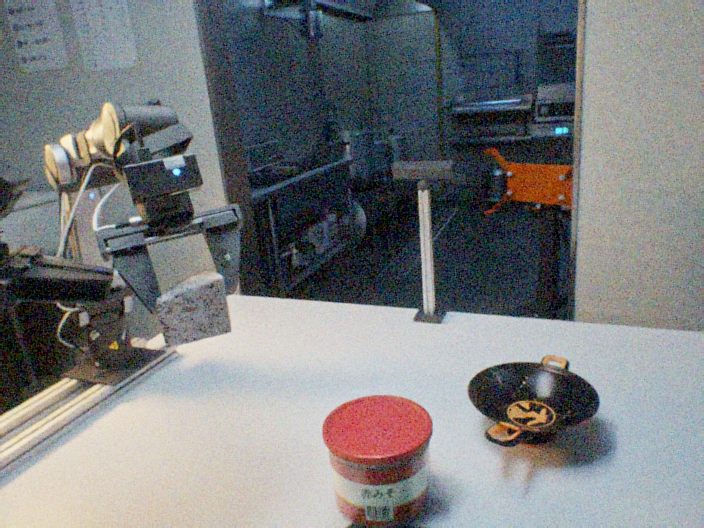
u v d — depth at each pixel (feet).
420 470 2.020
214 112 5.146
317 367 3.300
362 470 1.950
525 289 10.814
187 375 3.338
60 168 2.528
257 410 2.900
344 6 16.055
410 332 3.664
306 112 14.668
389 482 1.958
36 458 2.654
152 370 3.381
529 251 13.141
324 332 3.775
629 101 3.946
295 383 3.139
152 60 5.218
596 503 2.086
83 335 6.801
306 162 12.639
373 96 19.245
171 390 3.178
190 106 5.234
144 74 5.299
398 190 15.918
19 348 6.894
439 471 2.329
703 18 3.642
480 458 2.387
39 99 5.852
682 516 1.993
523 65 17.259
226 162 5.352
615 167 4.115
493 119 18.089
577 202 4.289
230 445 2.625
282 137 13.472
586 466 2.285
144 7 5.069
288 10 13.561
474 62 17.735
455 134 18.662
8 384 6.979
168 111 2.046
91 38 5.372
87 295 1.720
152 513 2.229
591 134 4.101
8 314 6.753
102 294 1.737
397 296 11.005
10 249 5.451
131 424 2.870
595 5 3.832
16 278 1.553
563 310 9.711
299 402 2.941
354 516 2.045
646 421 2.542
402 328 3.734
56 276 1.612
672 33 3.728
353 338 3.646
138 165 1.640
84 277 1.665
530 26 16.844
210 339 3.818
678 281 4.214
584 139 4.129
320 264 11.551
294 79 13.968
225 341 3.765
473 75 17.872
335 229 12.881
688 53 3.732
